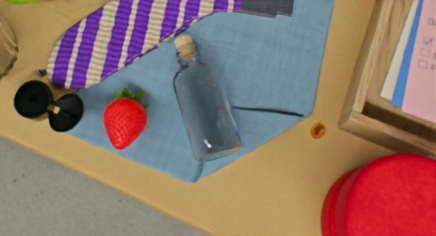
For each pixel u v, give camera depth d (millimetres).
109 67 505
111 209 1319
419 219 383
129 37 516
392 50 510
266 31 524
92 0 540
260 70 510
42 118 489
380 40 478
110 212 1317
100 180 480
